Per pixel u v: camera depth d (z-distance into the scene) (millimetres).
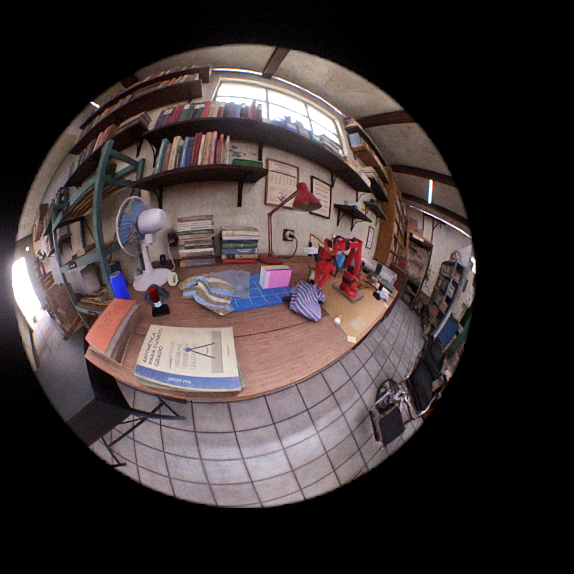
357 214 670
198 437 222
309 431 229
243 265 683
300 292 374
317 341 258
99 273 577
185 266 635
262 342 270
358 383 447
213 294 414
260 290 469
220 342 234
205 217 544
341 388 497
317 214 778
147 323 272
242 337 283
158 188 482
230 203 668
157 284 436
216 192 617
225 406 527
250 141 458
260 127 294
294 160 560
